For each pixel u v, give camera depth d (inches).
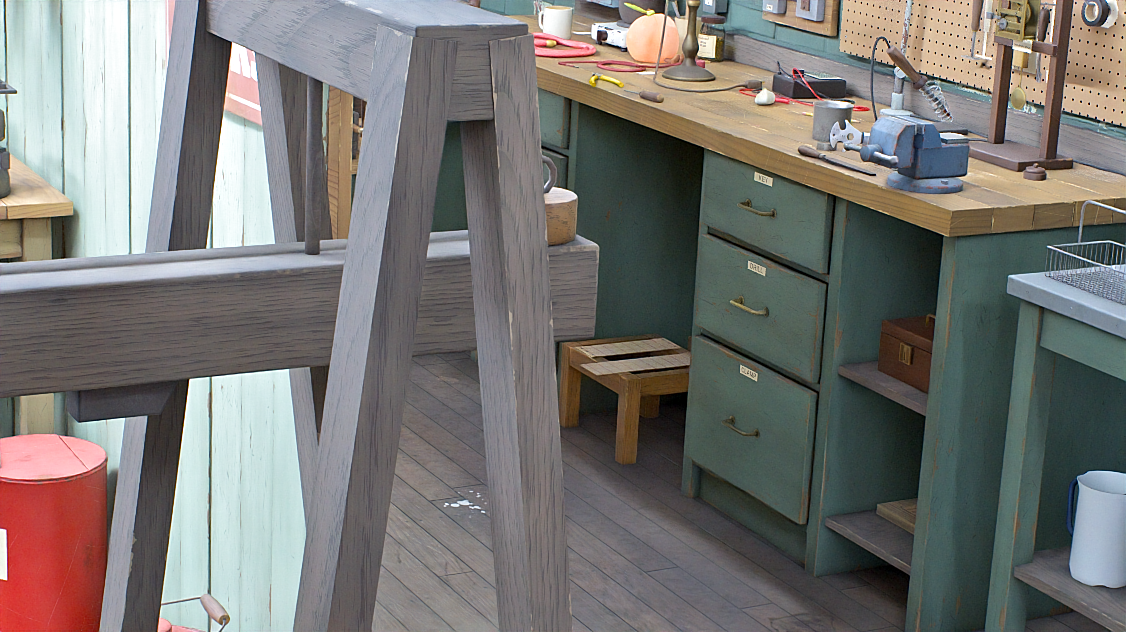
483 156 62.18
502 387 64.35
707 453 193.93
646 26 220.60
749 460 187.75
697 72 211.79
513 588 66.77
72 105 165.09
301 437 82.61
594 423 218.99
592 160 214.04
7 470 156.03
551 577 65.99
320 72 65.64
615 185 216.07
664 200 219.32
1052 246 156.18
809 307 177.58
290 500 128.86
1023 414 157.94
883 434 181.23
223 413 139.12
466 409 221.35
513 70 60.84
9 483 154.88
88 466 157.81
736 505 193.63
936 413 164.91
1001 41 178.77
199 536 145.27
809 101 203.41
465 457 206.94
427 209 60.68
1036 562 161.74
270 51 69.31
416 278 61.09
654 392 206.69
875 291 176.84
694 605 174.71
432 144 60.23
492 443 65.91
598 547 185.99
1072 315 151.14
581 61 219.31
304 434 82.21
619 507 195.78
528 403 63.96
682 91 205.36
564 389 216.37
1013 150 179.21
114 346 68.04
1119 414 173.92
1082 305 150.14
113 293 67.57
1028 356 156.90
